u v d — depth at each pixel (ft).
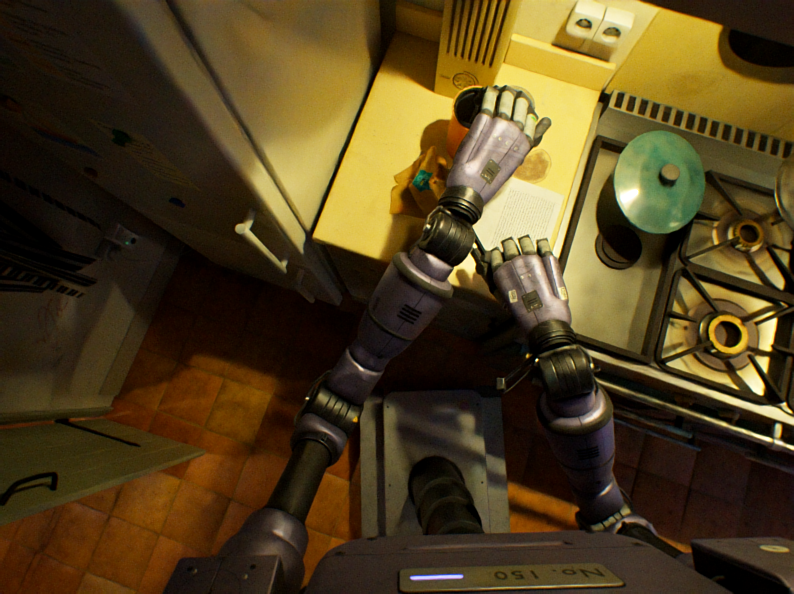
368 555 2.124
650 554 2.030
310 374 6.497
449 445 5.427
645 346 3.685
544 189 3.853
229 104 2.194
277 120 2.660
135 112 2.130
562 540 2.269
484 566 1.920
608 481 3.170
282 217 3.244
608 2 3.280
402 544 2.267
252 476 6.241
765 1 1.060
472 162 2.885
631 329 3.771
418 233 3.786
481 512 5.287
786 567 1.680
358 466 6.259
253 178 2.609
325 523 6.125
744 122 3.807
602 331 3.769
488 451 5.753
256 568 1.822
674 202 3.406
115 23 1.467
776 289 3.744
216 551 6.066
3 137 3.775
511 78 4.054
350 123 4.088
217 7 1.816
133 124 2.290
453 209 3.122
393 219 3.811
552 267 3.045
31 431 4.907
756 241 3.834
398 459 5.400
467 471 5.372
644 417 4.246
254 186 2.664
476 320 5.089
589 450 2.844
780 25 1.099
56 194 4.446
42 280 4.315
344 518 6.139
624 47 3.588
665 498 6.173
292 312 6.662
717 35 3.172
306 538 2.356
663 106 3.890
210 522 6.133
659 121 3.863
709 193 3.992
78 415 5.863
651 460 6.265
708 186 4.004
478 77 3.651
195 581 1.775
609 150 4.061
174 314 6.663
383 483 5.685
